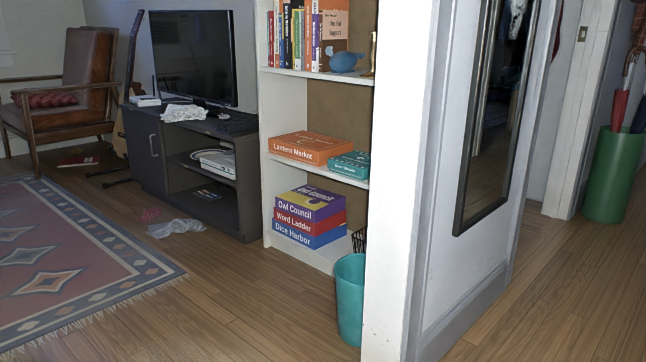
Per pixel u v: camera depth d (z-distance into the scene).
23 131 2.759
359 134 1.807
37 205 2.400
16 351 1.361
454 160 1.118
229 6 2.214
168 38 2.301
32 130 2.695
